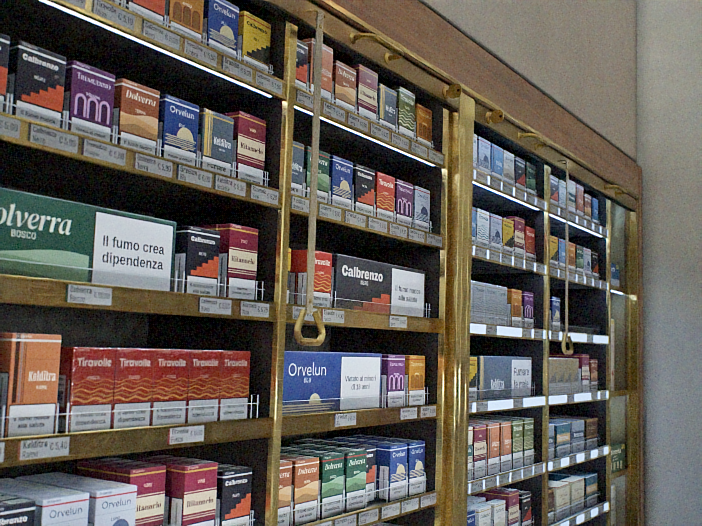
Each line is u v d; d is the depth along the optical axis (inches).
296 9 43.01
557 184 80.90
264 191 42.11
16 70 31.58
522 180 73.43
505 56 67.47
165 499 38.73
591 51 86.58
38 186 40.49
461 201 58.44
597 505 85.23
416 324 54.79
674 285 96.52
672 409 95.22
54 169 36.30
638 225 97.32
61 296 31.80
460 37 58.95
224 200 42.74
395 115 55.23
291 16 42.83
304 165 46.94
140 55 38.48
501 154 69.72
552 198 79.58
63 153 31.98
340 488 48.52
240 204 43.80
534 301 75.25
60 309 42.73
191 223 46.66
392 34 50.98
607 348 89.76
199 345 45.37
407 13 52.64
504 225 69.80
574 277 81.29
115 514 34.77
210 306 38.58
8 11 33.79
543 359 74.15
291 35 44.17
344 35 46.68
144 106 36.85
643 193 99.54
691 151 97.07
